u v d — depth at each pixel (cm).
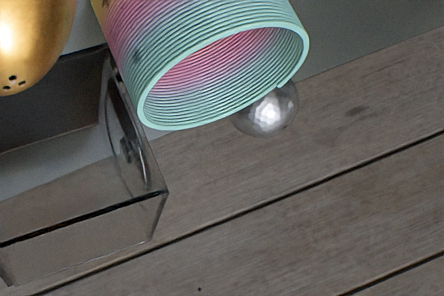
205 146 64.0
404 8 32.2
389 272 57.4
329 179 60.7
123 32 19.7
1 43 12.1
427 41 62.1
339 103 62.4
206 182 63.0
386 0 30.5
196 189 63.1
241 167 62.7
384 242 58.0
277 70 22.3
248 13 17.6
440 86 60.7
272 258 59.8
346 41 33.9
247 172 62.5
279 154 62.3
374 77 62.3
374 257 57.8
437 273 56.2
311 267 58.8
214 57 24.2
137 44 19.1
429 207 57.9
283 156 62.2
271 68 22.5
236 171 62.7
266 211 61.0
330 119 62.1
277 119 31.1
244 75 23.5
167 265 61.6
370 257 57.9
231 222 61.4
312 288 58.3
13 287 64.2
